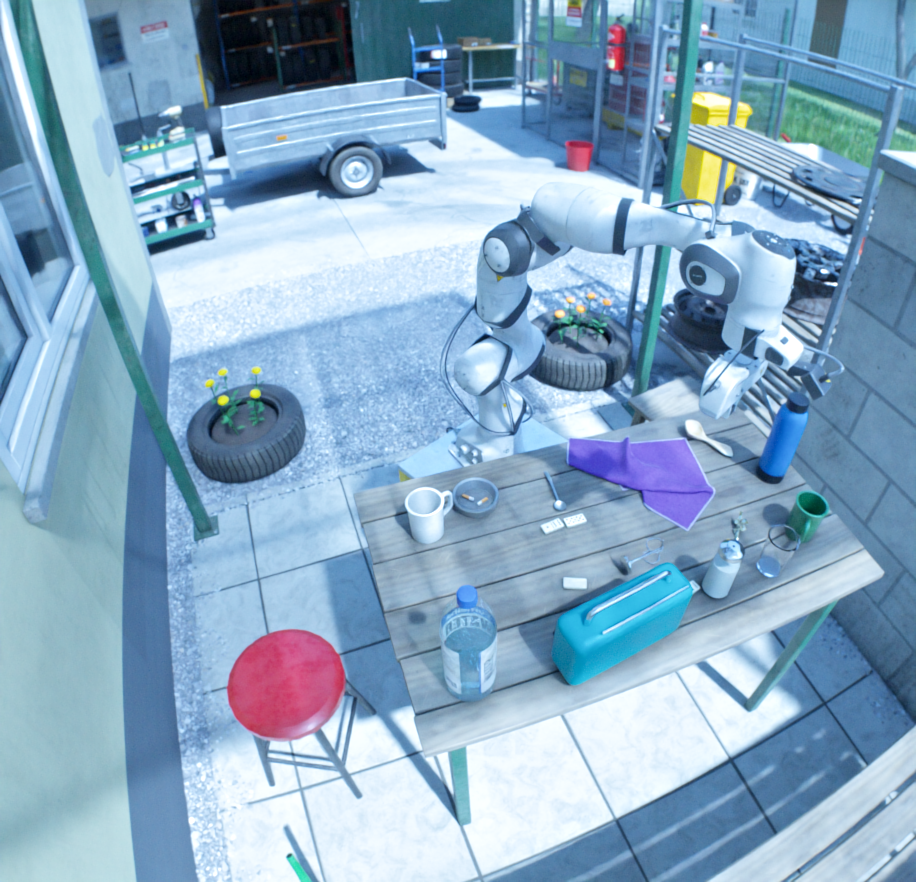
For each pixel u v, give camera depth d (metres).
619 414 2.787
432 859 1.466
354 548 2.266
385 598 1.219
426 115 4.953
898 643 1.651
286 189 5.427
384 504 1.408
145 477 2.227
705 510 1.359
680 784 1.579
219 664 1.911
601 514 1.364
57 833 0.857
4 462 1.098
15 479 1.135
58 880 0.793
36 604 1.091
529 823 1.531
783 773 1.565
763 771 1.578
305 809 1.568
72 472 1.484
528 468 1.480
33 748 0.895
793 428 1.285
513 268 1.097
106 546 1.611
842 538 1.278
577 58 5.276
